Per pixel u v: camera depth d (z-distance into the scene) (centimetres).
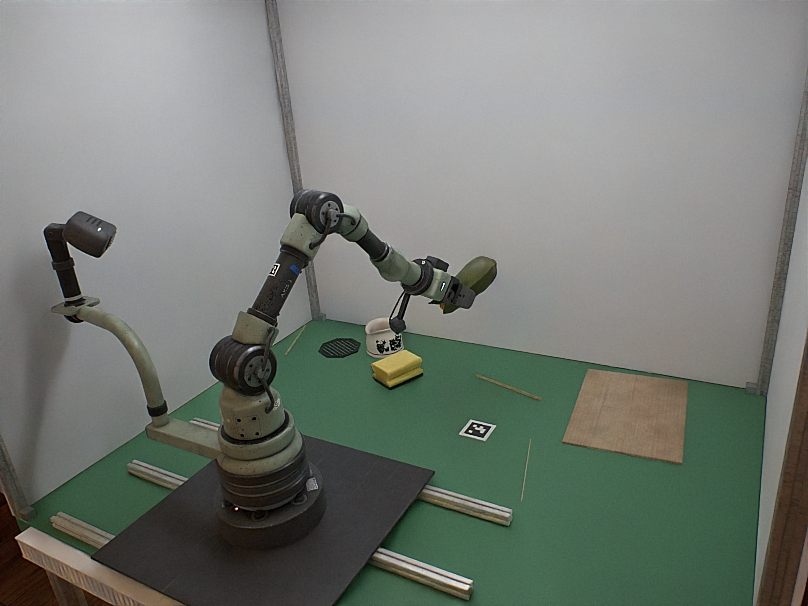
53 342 116.5
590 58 123.8
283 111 161.8
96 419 126.5
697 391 133.7
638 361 142.6
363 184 160.6
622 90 123.1
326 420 135.0
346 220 100.6
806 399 40.4
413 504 108.6
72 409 121.6
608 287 139.5
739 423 122.3
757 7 108.0
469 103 139.1
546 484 110.6
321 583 90.9
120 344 129.1
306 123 162.1
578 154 131.8
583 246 138.7
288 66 158.3
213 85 141.7
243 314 93.3
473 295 123.2
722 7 110.4
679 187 124.7
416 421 131.9
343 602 90.9
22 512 112.3
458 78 138.2
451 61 137.5
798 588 45.6
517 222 144.2
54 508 115.4
